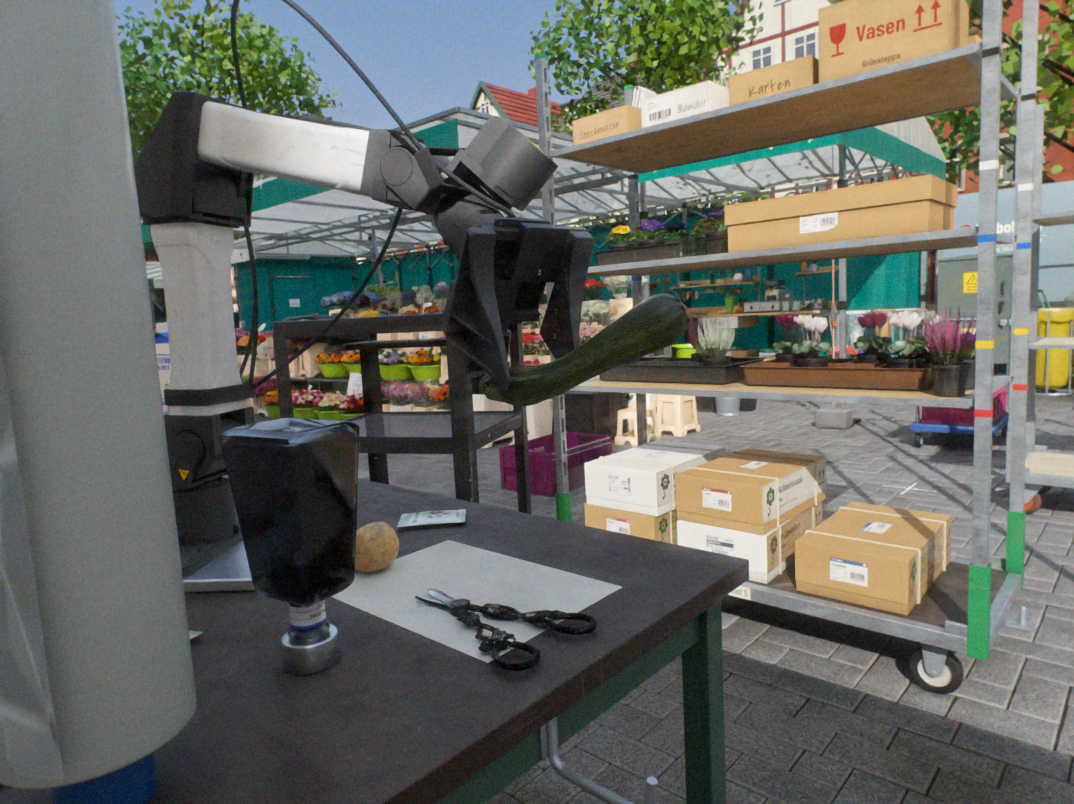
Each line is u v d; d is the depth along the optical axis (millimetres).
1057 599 2356
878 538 2007
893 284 7746
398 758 402
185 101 661
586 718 543
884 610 1884
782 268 8552
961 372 1723
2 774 330
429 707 453
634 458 2534
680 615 588
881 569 1873
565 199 9954
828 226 1838
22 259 304
